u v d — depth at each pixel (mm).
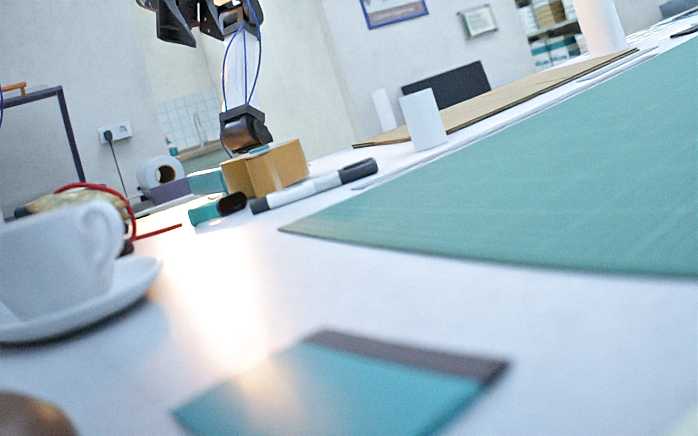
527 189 351
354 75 3457
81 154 2532
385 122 3270
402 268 286
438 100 3548
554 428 124
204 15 1014
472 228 308
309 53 3980
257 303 292
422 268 277
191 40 943
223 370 211
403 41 3705
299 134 4428
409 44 3724
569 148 426
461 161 522
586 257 218
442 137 699
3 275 293
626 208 257
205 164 5259
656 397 122
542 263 227
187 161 5174
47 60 2549
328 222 436
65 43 2618
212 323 275
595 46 1149
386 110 3278
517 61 4183
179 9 992
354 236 369
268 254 399
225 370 211
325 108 3958
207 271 394
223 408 167
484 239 283
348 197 536
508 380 153
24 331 268
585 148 408
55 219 318
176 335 267
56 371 234
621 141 390
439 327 204
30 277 297
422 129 695
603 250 219
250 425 152
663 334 149
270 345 228
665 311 162
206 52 6035
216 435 150
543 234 262
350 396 157
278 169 697
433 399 144
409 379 160
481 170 454
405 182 506
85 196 544
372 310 240
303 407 156
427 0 3889
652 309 166
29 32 2528
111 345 267
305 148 4393
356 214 436
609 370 141
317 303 268
